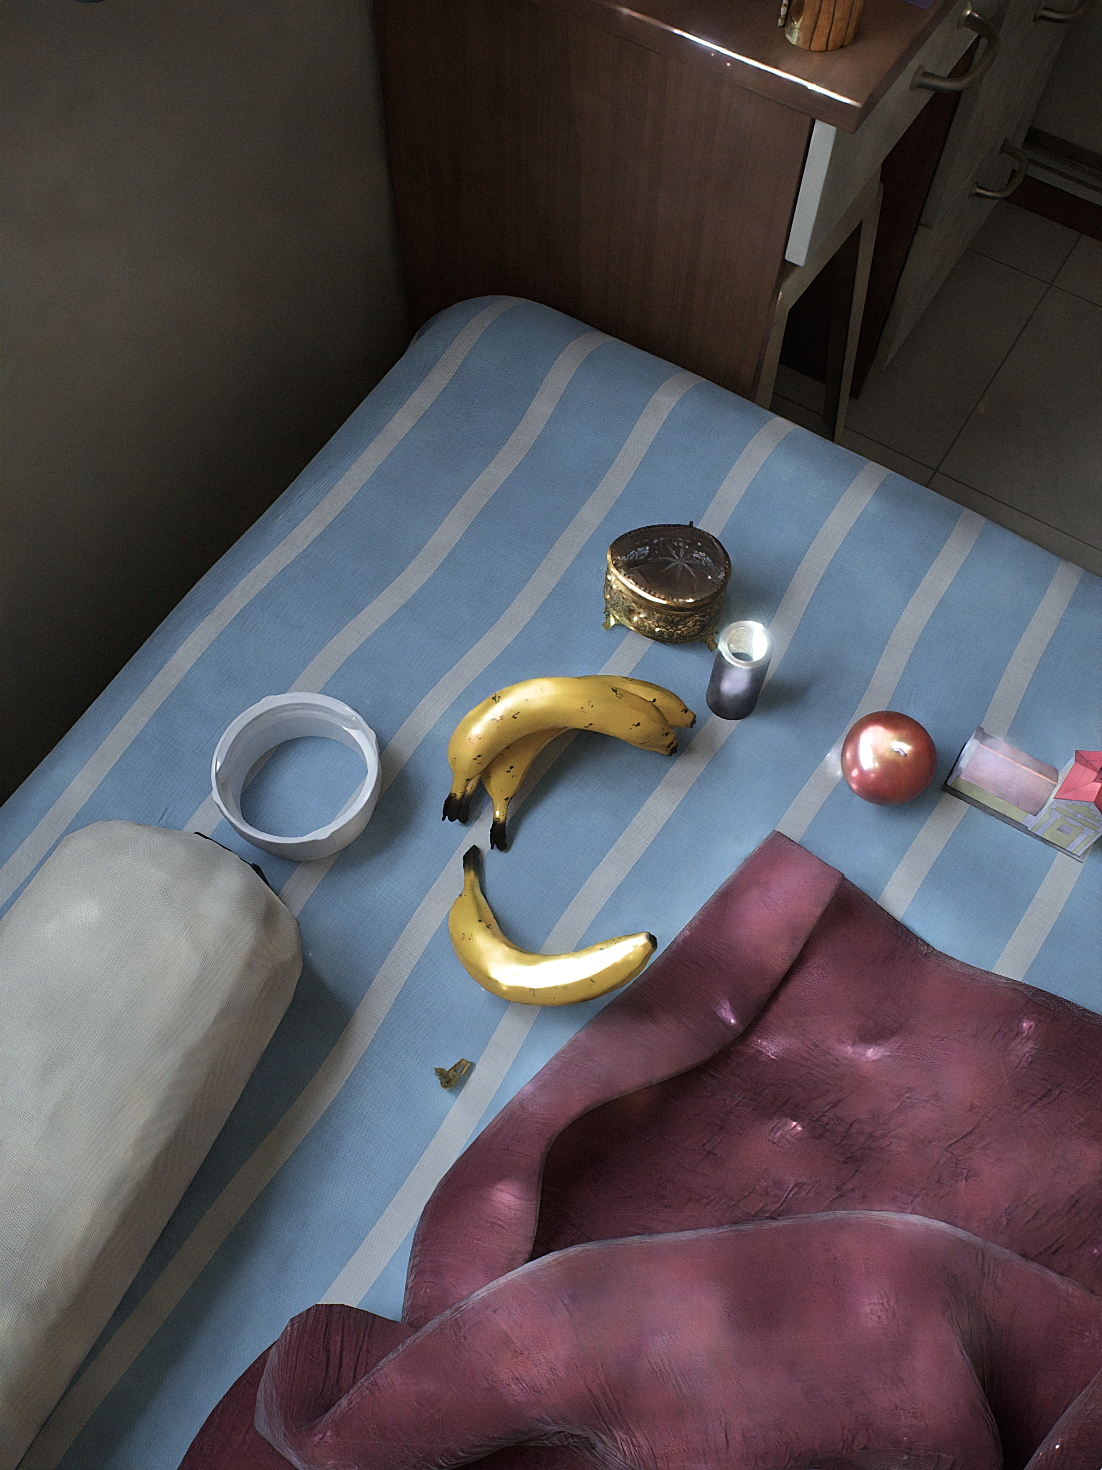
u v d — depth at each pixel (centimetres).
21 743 117.3
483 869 90.4
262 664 96.4
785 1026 85.1
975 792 92.1
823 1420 69.9
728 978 85.9
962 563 100.8
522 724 86.2
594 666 97.7
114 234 95.2
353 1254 79.1
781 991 86.1
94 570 114.0
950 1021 85.3
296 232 114.9
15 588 105.7
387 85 111.9
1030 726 95.8
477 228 120.3
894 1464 69.6
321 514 101.0
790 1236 78.5
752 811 92.6
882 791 88.2
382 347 138.9
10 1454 67.1
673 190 103.5
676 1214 79.9
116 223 94.8
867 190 129.4
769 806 92.7
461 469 104.8
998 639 98.6
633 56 95.4
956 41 109.7
